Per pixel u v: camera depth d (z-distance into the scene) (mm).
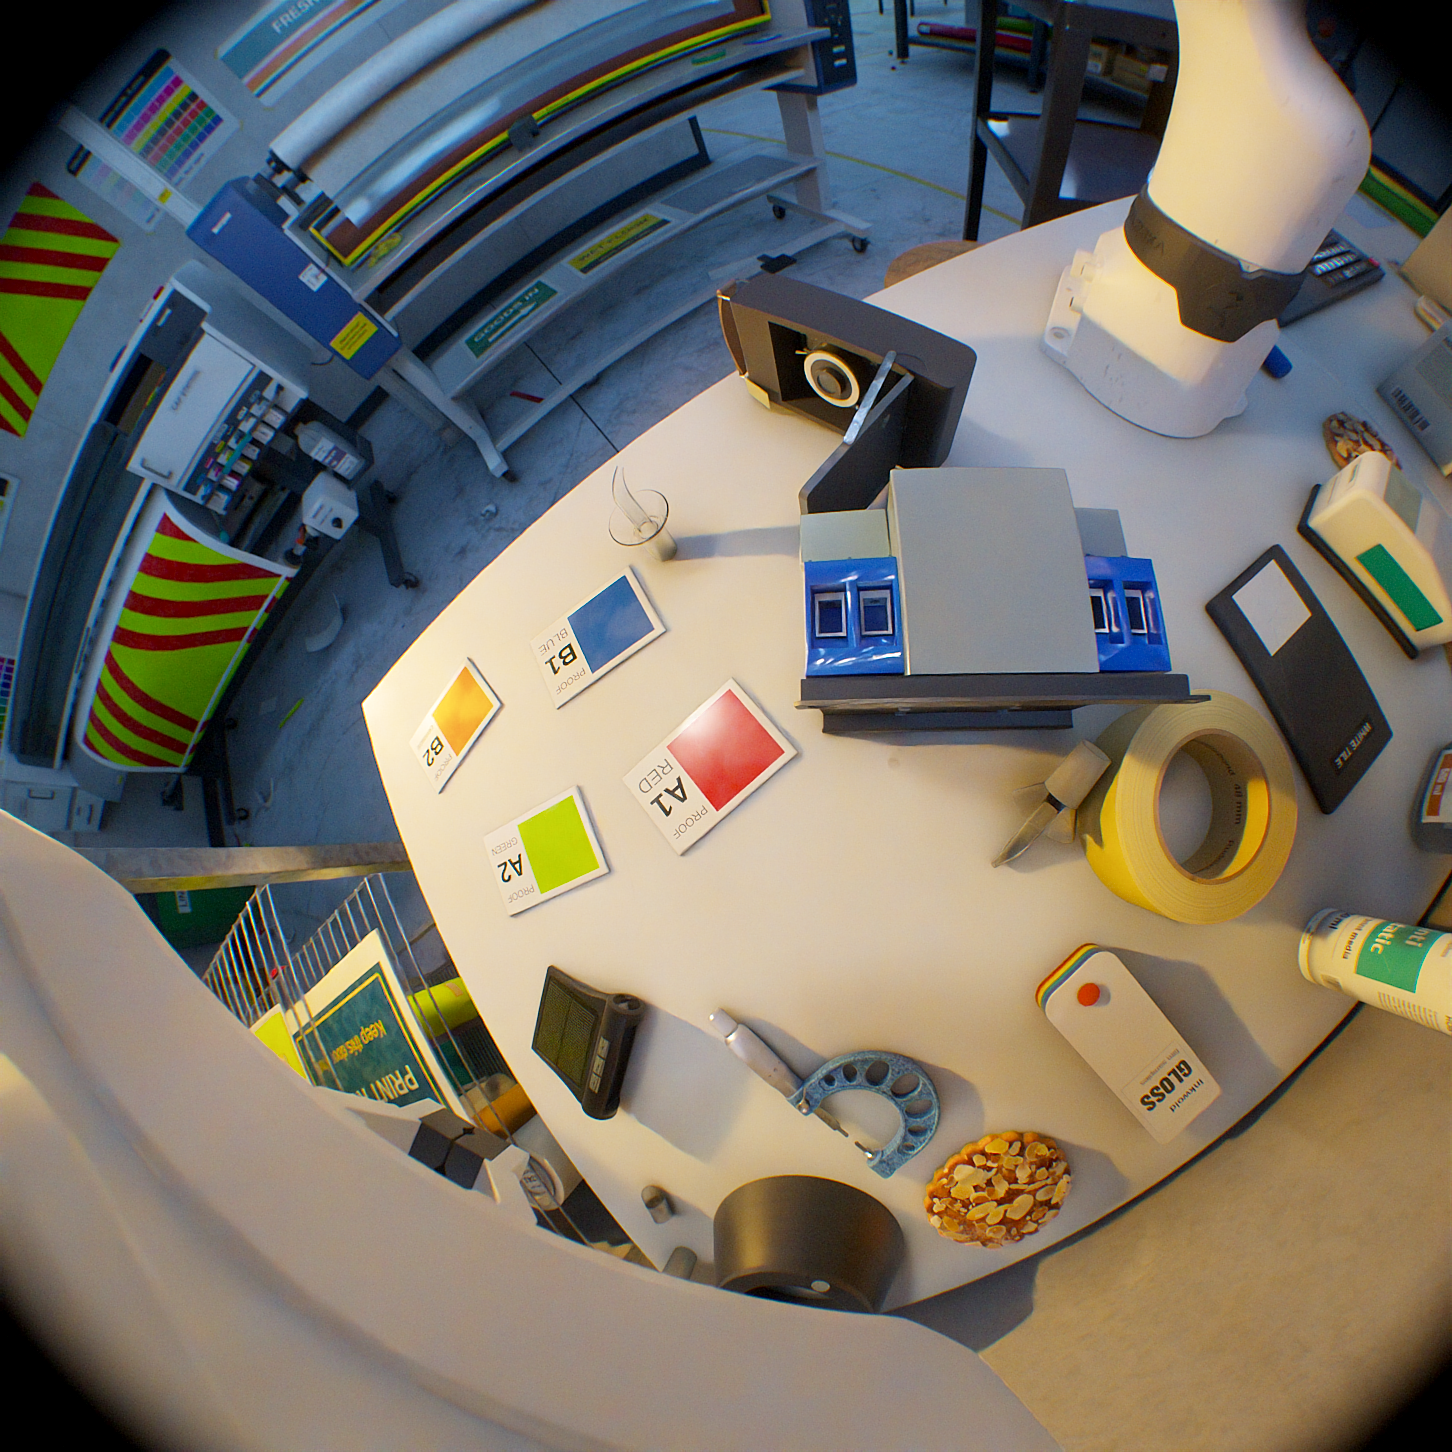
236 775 1959
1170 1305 104
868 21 2100
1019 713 237
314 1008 491
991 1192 195
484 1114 719
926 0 2107
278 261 539
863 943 255
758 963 267
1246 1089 173
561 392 1440
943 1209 203
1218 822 204
